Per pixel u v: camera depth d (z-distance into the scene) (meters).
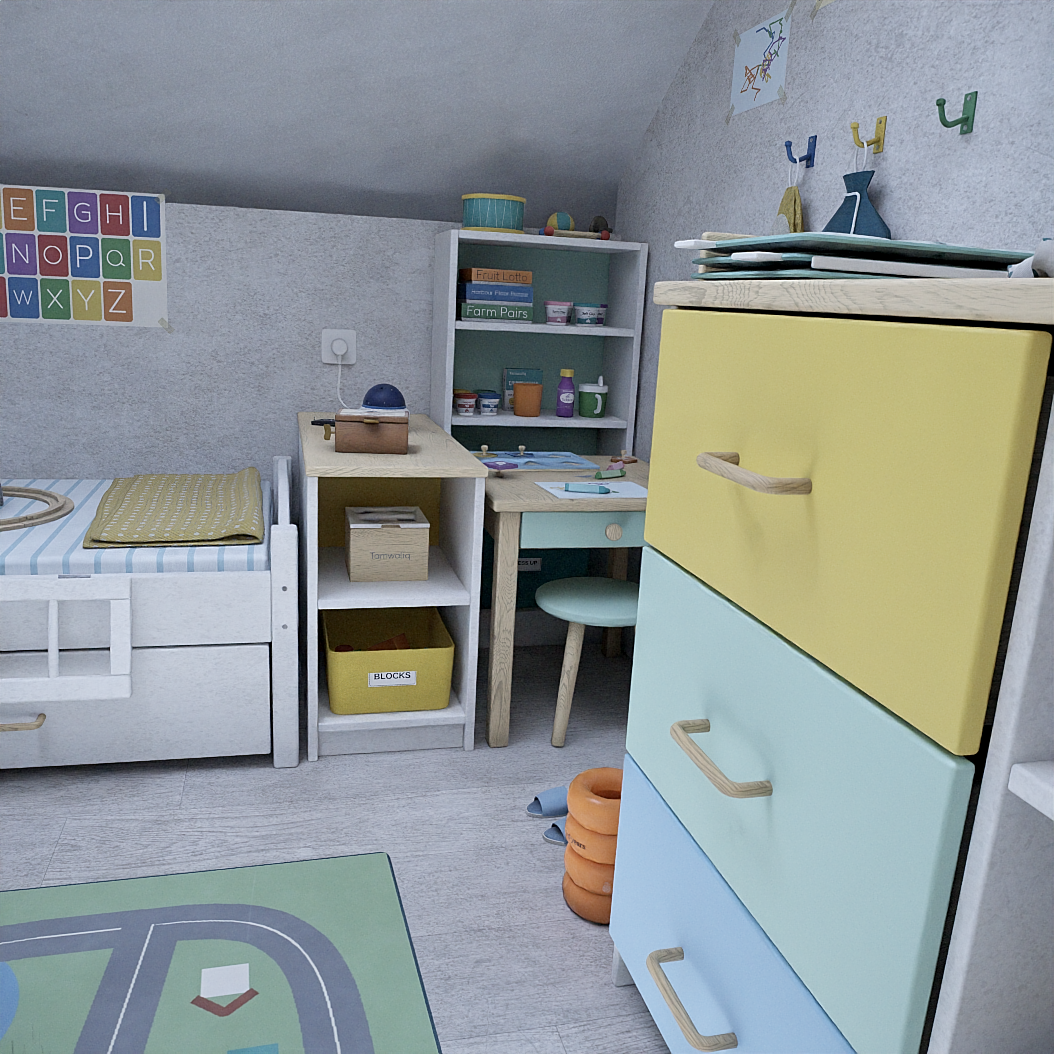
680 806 0.953
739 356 0.824
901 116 1.312
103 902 1.295
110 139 2.107
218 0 1.772
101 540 1.630
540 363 2.413
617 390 2.350
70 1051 1.035
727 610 0.850
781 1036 0.758
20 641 1.539
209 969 1.179
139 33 1.830
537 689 2.118
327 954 1.220
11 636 1.533
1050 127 1.054
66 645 1.559
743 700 0.821
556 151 2.281
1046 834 0.566
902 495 0.608
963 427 0.552
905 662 0.606
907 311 0.599
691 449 0.922
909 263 0.813
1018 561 0.555
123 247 2.127
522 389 2.241
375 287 2.286
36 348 2.133
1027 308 0.500
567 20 1.892
